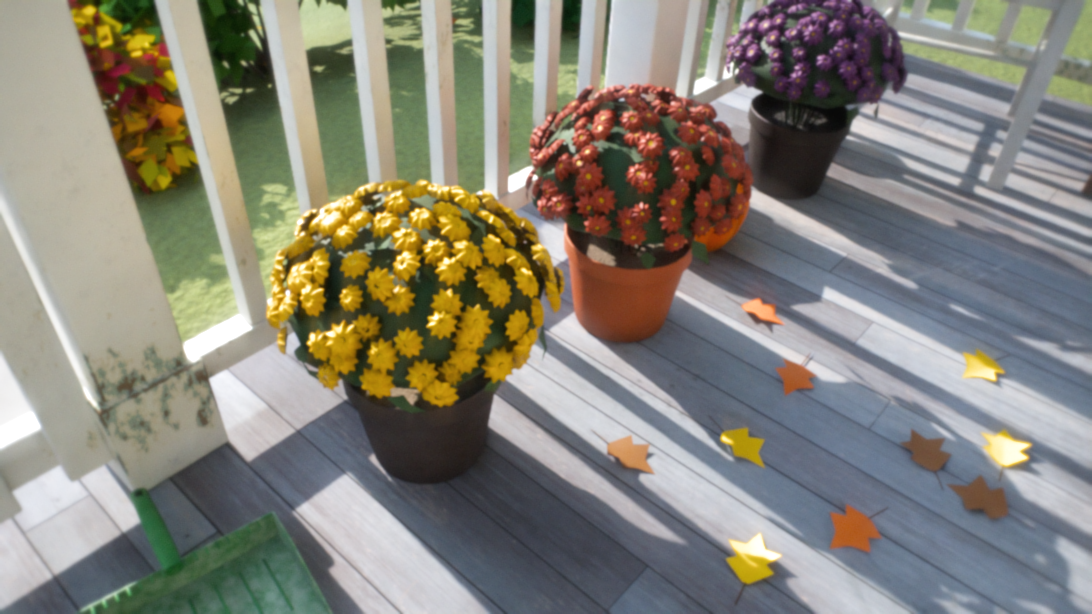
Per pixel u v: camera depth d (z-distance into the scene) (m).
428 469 1.040
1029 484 1.111
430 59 1.170
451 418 0.962
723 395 1.224
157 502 1.031
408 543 0.998
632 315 1.259
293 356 1.255
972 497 1.085
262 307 1.117
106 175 0.827
